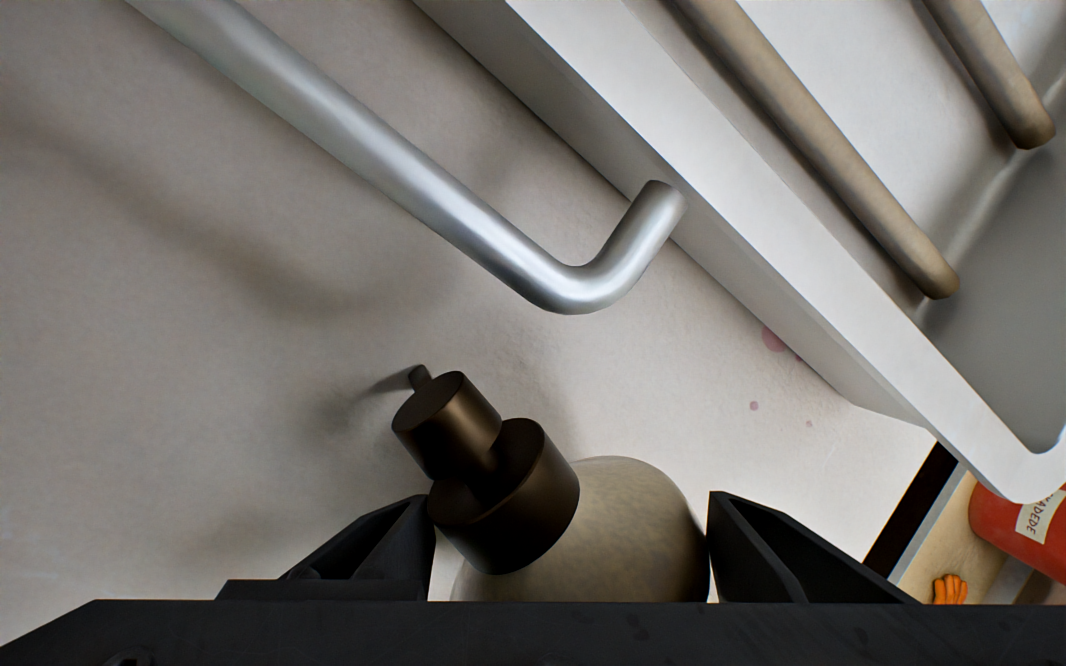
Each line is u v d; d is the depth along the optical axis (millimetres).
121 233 121
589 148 141
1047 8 204
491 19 114
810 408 199
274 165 129
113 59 116
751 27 148
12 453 121
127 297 123
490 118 144
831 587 94
